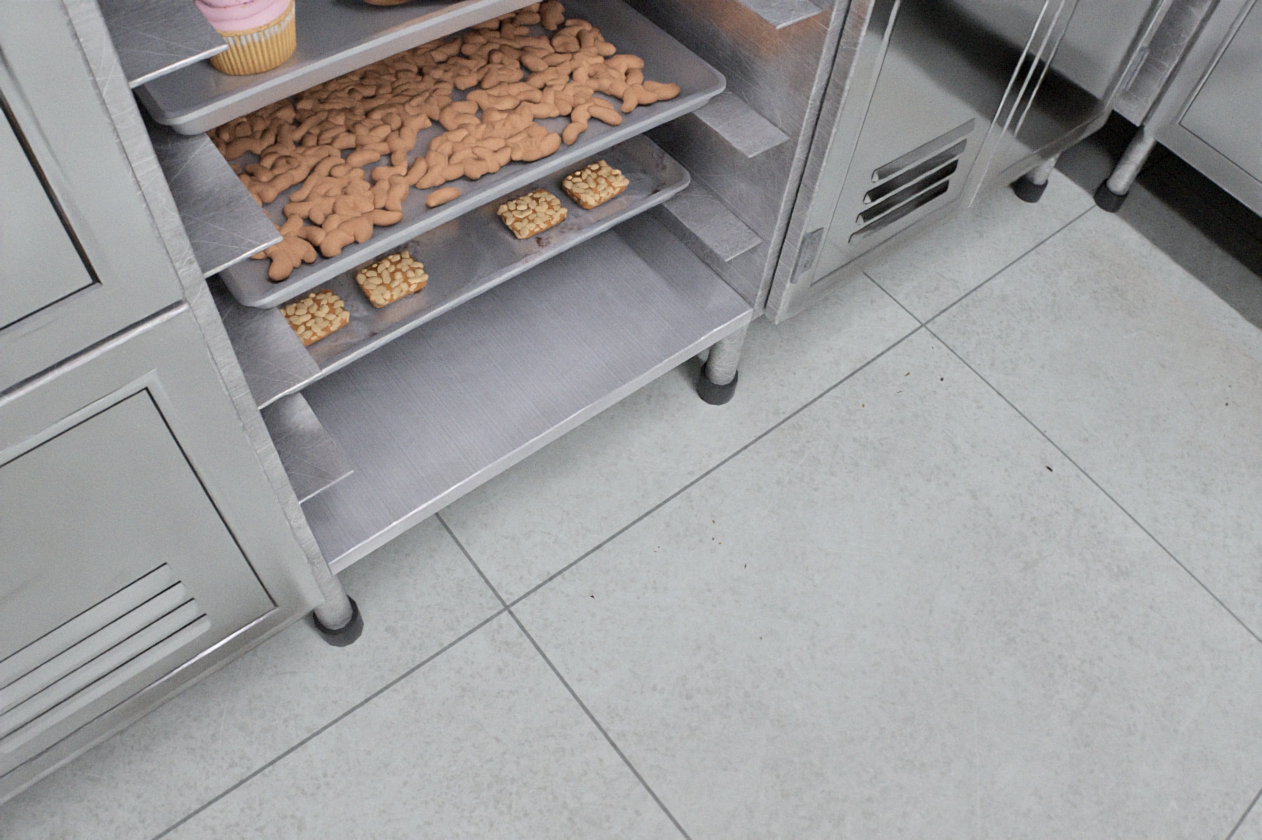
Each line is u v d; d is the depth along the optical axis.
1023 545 0.932
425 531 0.891
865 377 1.037
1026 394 1.043
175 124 0.460
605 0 0.748
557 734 0.794
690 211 0.801
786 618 0.870
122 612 0.521
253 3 0.488
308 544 0.644
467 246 0.757
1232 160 1.027
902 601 0.888
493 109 0.670
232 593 0.587
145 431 0.437
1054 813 0.781
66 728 0.564
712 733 0.804
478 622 0.845
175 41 0.354
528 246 0.762
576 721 0.802
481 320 0.820
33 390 0.374
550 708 0.806
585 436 0.965
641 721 0.806
